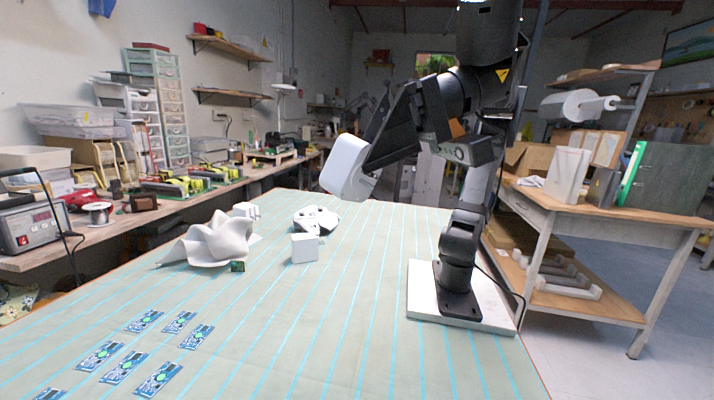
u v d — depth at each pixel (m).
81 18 1.215
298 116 3.712
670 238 1.231
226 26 2.125
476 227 0.484
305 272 0.602
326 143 4.011
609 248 2.752
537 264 1.349
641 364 1.377
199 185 1.194
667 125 3.507
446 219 0.997
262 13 2.580
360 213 0.990
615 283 2.111
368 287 0.566
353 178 0.304
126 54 1.376
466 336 0.456
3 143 1.028
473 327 0.470
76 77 1.224
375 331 0.452
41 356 0.365
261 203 1.013
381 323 0.470
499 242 1.998
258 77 2.647
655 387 1.256
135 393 0.328
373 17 5.194
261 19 2.576
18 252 0.629
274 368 0.374
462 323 0.472
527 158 1.794
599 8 3.772
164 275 0.553
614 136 1.737
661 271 2.359
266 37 2.692
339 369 0.380
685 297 1.996
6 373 0.340
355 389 0.354
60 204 0.704
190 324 0.437
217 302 0.490
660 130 3.372
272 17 2.760
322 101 4.023
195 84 1.895
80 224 0.807
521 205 1.579
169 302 0.481
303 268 0.616
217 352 0.391
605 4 3.742
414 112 0.288
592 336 1.540
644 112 3.916
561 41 5.494
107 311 0.450
